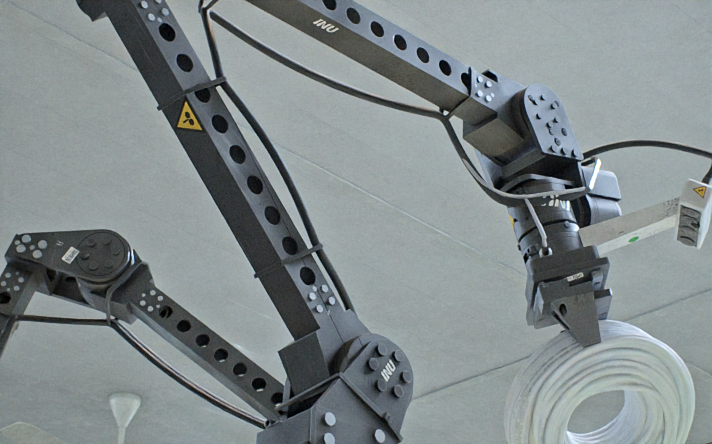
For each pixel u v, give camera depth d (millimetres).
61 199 4945
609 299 1494
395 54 1462
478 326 5646
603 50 4241
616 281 5343
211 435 6532
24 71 4366
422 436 6505
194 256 5243
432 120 4538
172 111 1292
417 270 5300
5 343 1802
